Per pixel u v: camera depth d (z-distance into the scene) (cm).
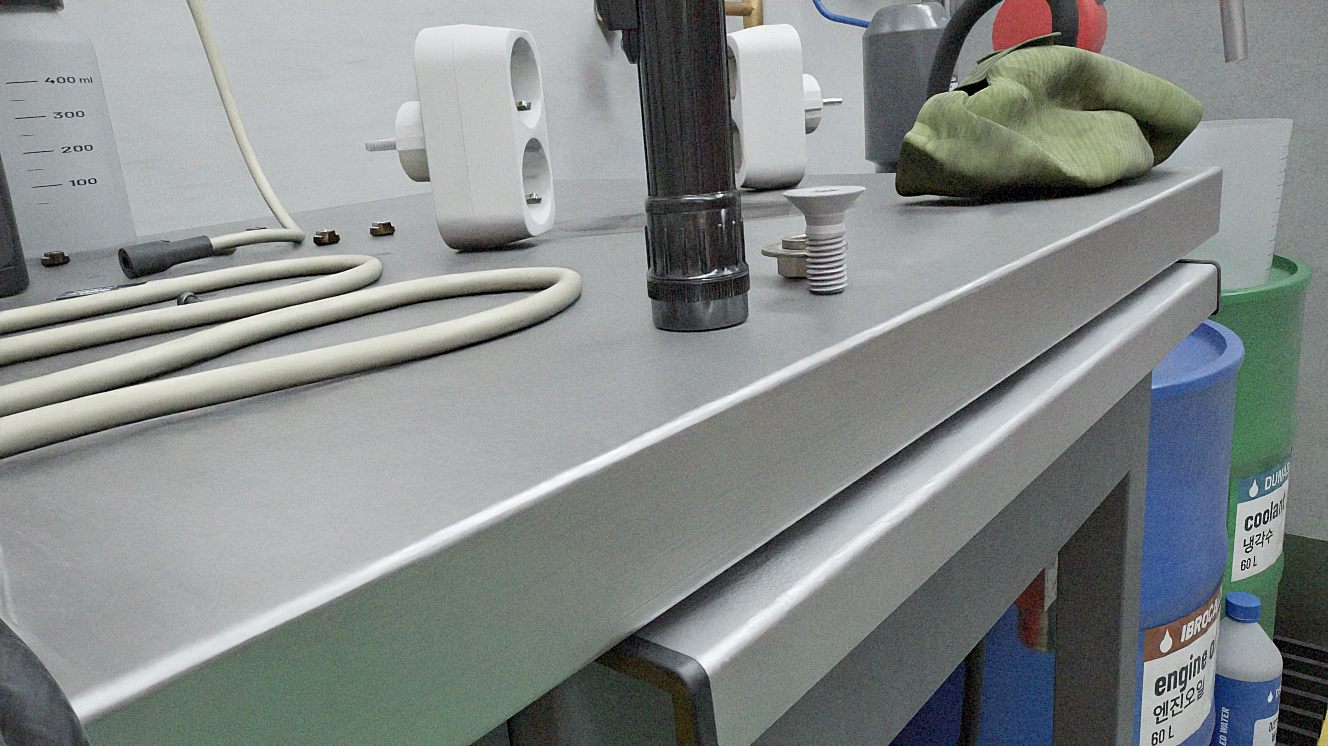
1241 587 117.6
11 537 15.9
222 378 22.0
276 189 75.2
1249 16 132.3
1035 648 71.0
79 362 28.6
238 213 73.1
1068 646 61.8
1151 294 44.5
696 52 24.0
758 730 19.9
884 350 24.9
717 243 25.2
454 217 43.3
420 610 14.4
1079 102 48.3
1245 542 116.1
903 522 24.3
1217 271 49.7
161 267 46.1
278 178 75.2
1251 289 107.6
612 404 20.2
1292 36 129.8
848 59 137.7
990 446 28.5
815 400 22.5
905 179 48.0
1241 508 114.6
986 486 28.2
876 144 96.8
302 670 13.0
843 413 23.6
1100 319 40.9
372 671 13.9
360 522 15.2
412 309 32.3
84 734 10.5
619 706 21.3
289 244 54.3
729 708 19.0
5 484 18.5
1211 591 88.9
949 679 89.6
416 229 56.4
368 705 13.9
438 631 14.7
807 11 128.5
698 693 18.1
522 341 26.4
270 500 16.5
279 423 20.8
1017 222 39.7
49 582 14.1
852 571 22.5
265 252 51.6
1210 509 85.8
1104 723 61.6
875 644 30.8
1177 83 139.9
